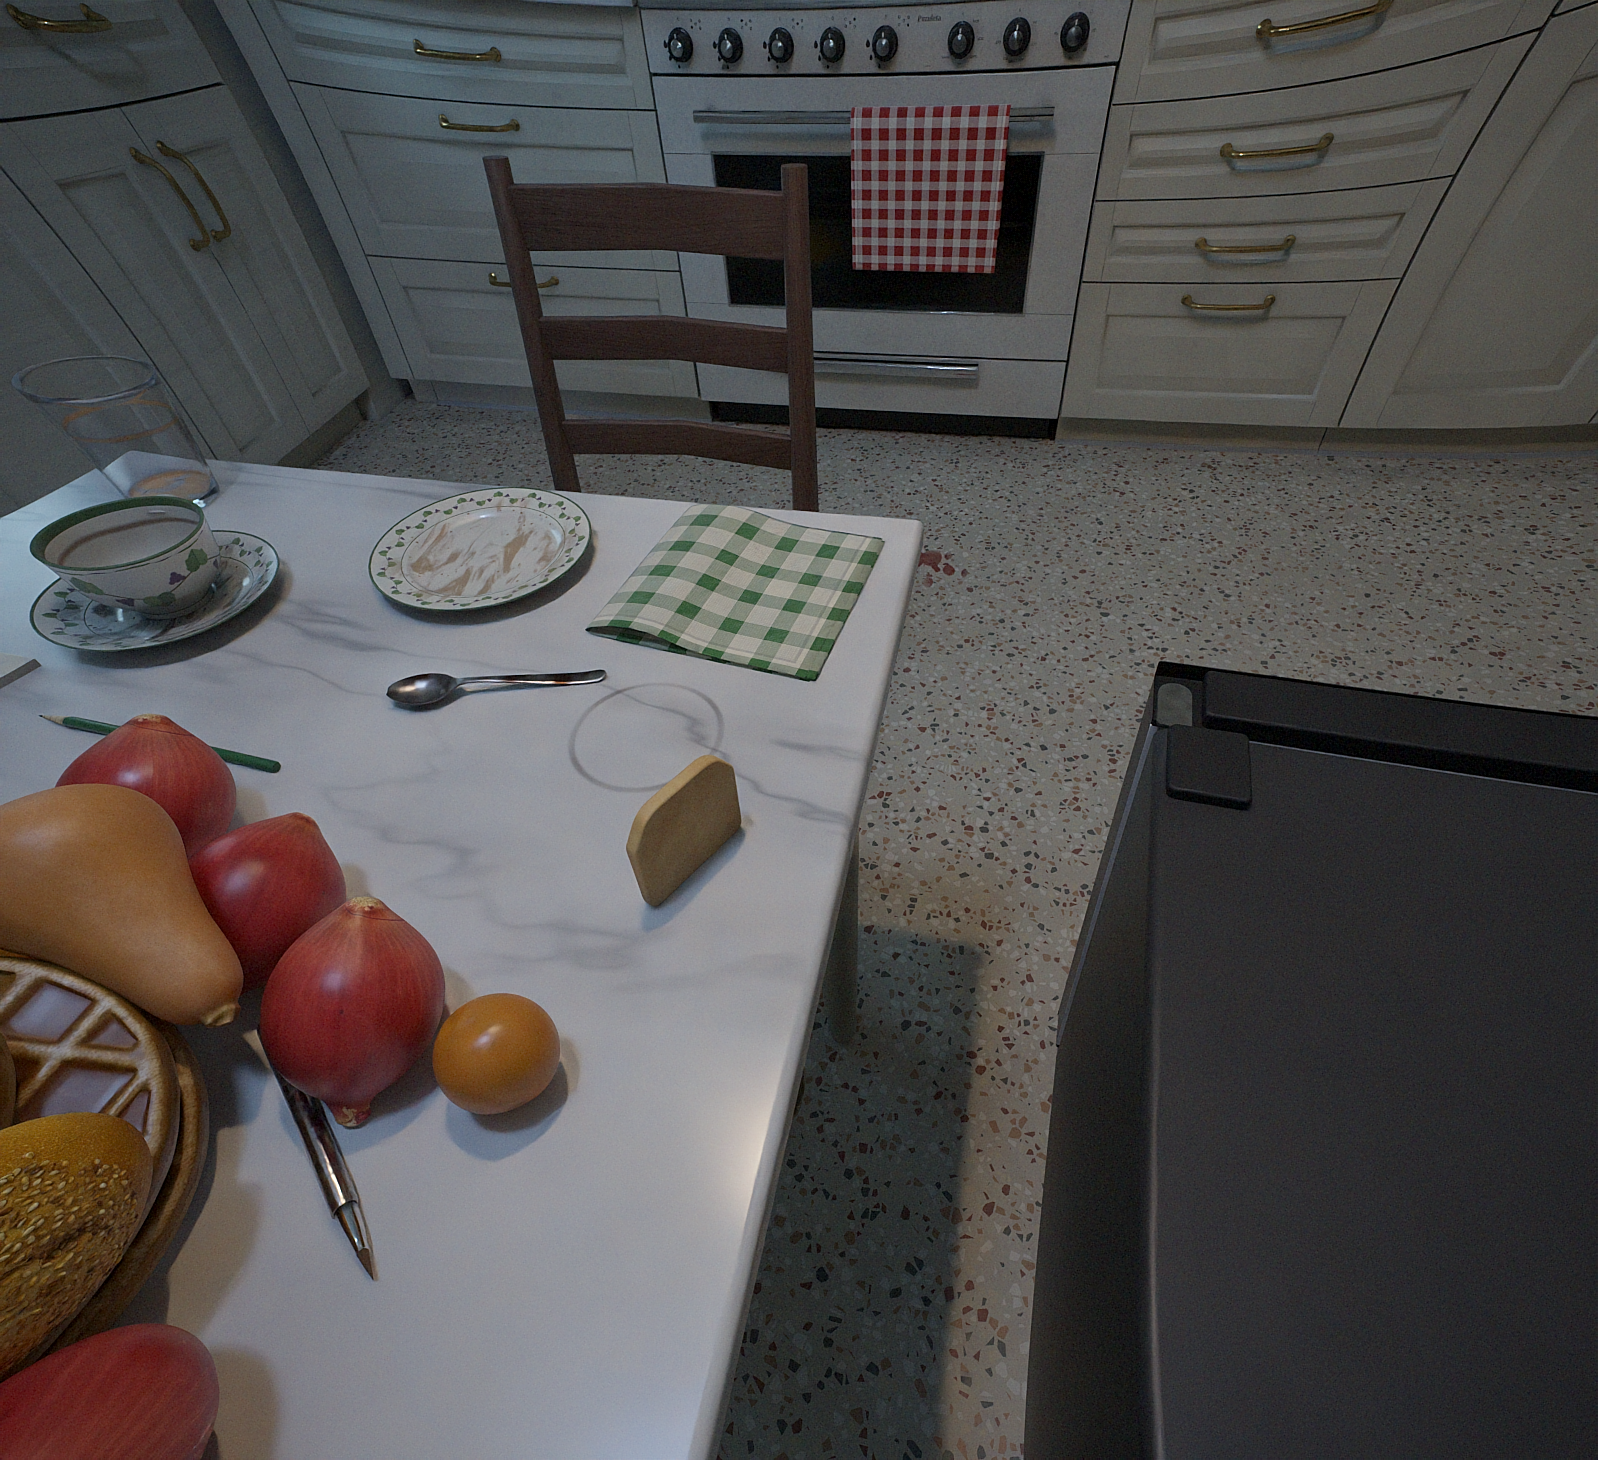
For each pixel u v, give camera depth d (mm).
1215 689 761
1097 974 867
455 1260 372
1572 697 1615
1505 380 1981
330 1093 390
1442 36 1667
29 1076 368
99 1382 304
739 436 1151
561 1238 374
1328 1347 463
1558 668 1666
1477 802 684
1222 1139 525
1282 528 2008
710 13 1803
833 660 614
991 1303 1019
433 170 2116
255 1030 446
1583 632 1727
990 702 1674
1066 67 1778
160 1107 371
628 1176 389
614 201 1021
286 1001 379
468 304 2322
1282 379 2044
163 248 1929
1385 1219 498
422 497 784
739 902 481
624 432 1184
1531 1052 558
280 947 432
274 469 826
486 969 461
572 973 457
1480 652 1704
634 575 678
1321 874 645
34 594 702
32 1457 292
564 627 652
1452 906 624
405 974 394
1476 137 1746
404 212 2199
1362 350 1975
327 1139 400
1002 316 2061
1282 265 1893
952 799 1516
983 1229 1069
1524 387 1988
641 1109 408
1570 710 1595
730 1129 400
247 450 2125
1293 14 1664
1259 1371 456
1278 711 740
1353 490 2095
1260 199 1826
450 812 535
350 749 575
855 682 597
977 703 1674
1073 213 1894
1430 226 1819
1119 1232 551
